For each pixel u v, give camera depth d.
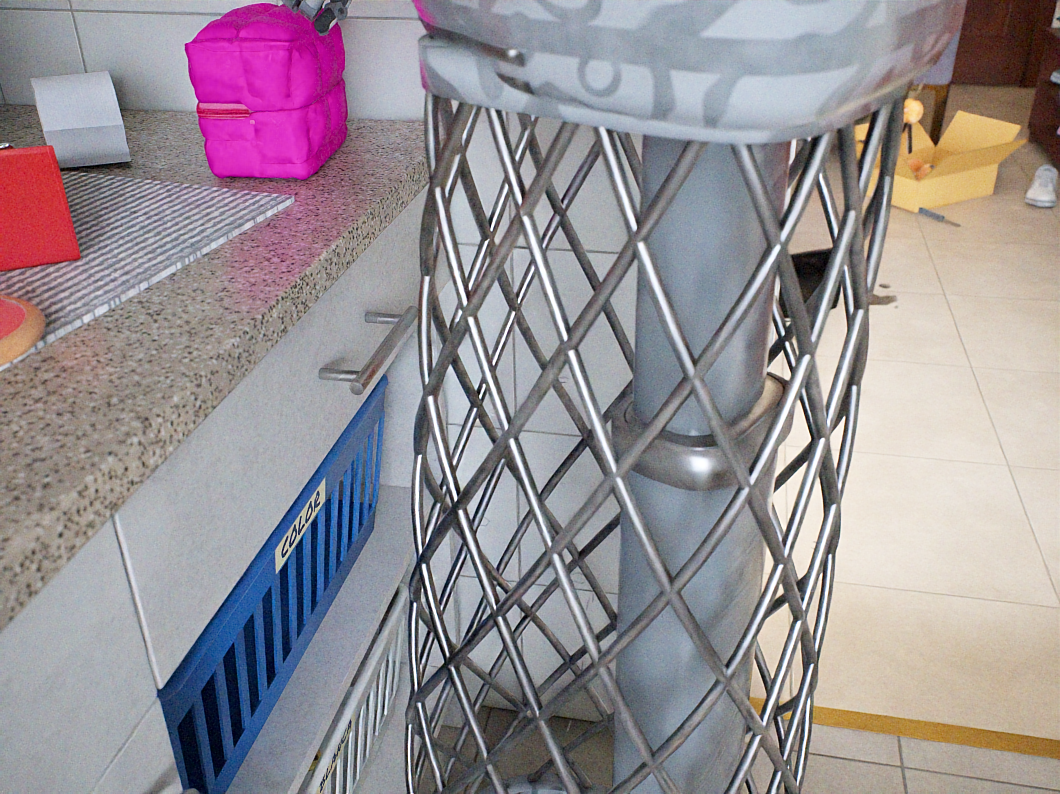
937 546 1.901
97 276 0.725
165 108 1.198
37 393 0.584
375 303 0.942
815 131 0.499
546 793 1.214
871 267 0.630
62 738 0.533
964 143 3.740
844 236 0.571
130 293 0.702
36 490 0.498
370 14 1.099
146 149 1.028
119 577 0.570
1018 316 2.769
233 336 0.646
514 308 0.816
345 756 1.337
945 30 0.545
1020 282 2.970
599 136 0.525
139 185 0.910
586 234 1.170
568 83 0.508
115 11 1.154
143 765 0.613
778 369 2.524
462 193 1.176
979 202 3.591
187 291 0.711
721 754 0.805
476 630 0.741
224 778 0.907
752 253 0.609
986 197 3.636
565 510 1.363
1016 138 4.289
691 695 0.739
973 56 5.062
